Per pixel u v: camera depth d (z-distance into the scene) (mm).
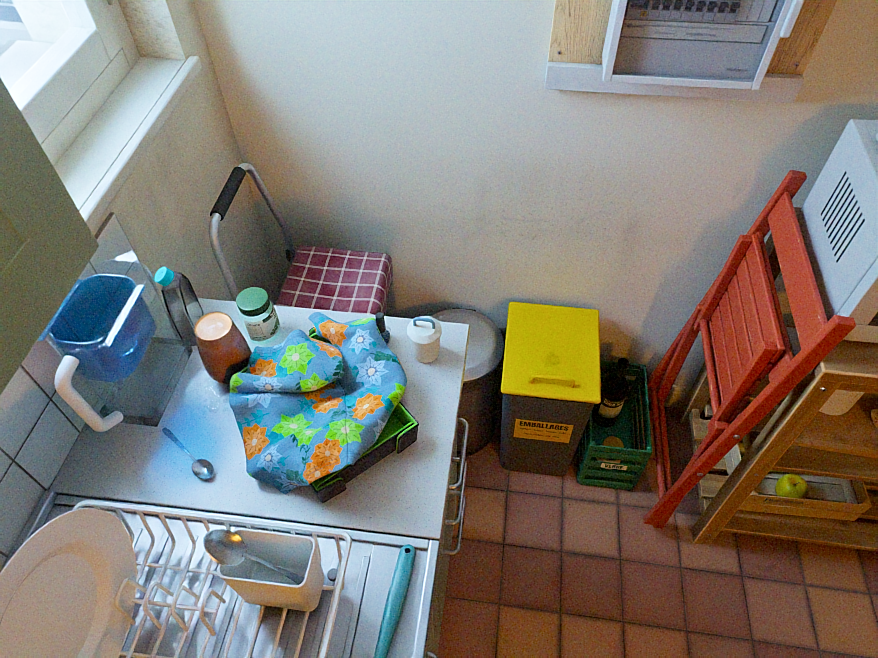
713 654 1675
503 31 1265
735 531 1760
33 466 964
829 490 1820
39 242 471
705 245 1608
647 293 1762
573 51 1260
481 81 1350
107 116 1173
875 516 1779
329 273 1616
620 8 1097
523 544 1852
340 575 826
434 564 925
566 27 1227
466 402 1791
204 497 991
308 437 959
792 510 1755
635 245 1637
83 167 1083
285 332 1188
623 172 1476
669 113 1351
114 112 1180
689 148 1407
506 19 1246
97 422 960
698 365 1970
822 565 1812
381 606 897
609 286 1761
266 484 1003
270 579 898
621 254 1666
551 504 1925
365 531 963
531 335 1736
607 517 1900
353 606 895
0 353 445
